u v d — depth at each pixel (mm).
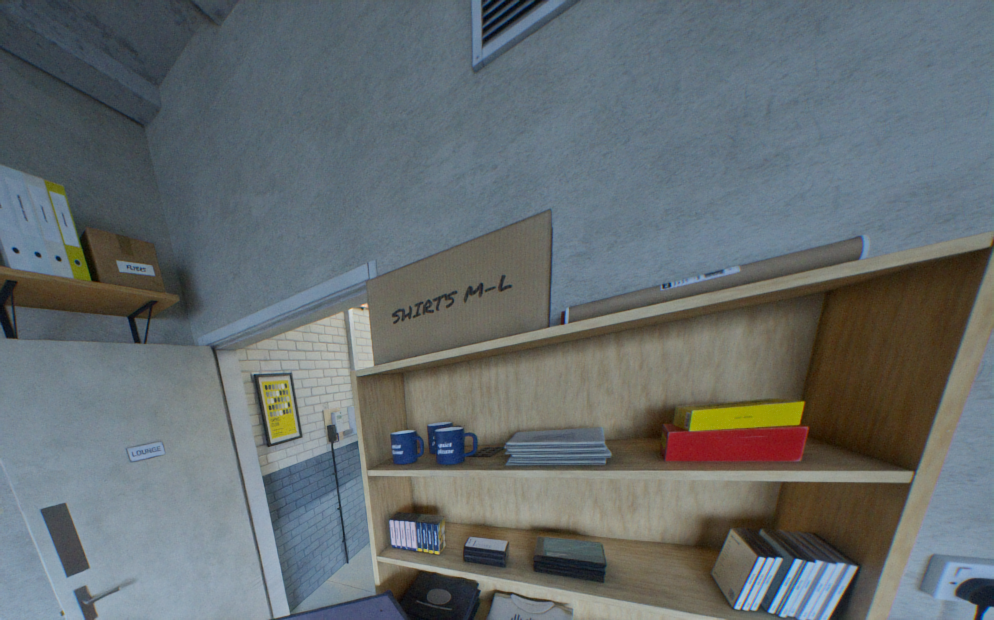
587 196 821
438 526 1011
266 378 2404
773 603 620
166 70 1440
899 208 599
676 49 686
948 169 564
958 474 641
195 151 1491
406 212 1066
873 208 613
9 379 1164
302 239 1309
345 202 1169
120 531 1476
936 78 549
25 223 1086
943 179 569
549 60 792
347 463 3357
